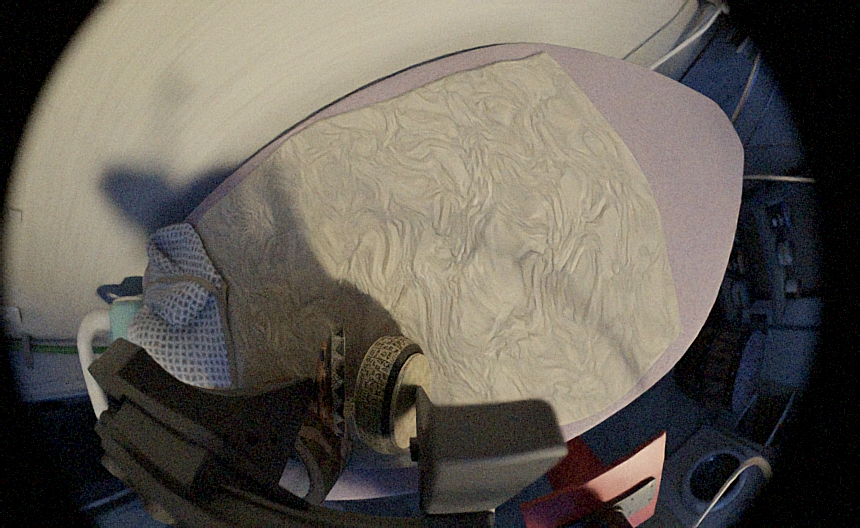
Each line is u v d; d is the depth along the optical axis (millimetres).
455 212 171
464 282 166
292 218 194
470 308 164
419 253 173
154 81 85
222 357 193
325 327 180
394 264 175
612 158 152
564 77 163
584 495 197
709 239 127
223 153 208
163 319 182
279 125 218
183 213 246
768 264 297
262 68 144
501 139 170
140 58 57
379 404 115
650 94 145
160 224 231
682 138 136
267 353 187
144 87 82
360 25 144
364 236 181
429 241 173
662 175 142
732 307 624
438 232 172
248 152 229
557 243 157
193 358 182
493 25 173
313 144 197
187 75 104
